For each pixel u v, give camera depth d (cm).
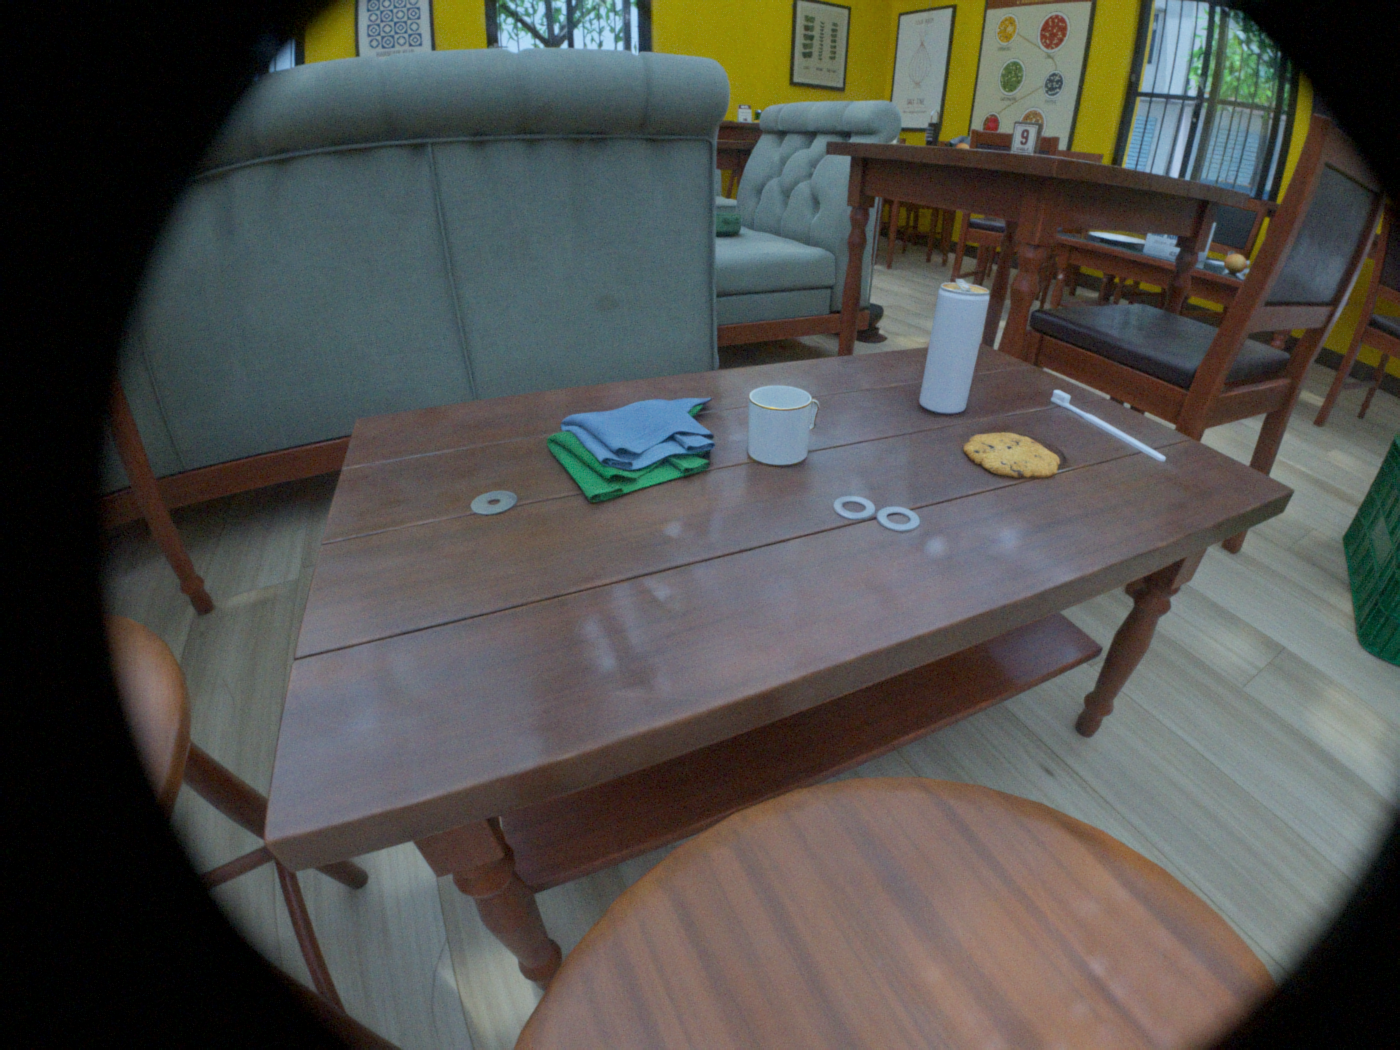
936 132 116.4
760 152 237.8
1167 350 101.4
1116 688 79.4
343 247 99.9
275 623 96.3
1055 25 357.0
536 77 96.8
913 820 27.2
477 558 43.8
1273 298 85.9
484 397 127.2
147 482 81.3
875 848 26.0
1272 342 195.4
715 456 59.6
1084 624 107.4
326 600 38.8
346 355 108.9
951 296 64.4
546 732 31.4
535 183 111.9
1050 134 388.1
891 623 40.0
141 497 81.1
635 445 57.1
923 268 421.7
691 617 39.6
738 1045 19.3
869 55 486.5
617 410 63.3
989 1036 19.6
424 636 36.7
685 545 46.5
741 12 420.5
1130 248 236.4
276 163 87.6
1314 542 135.1
